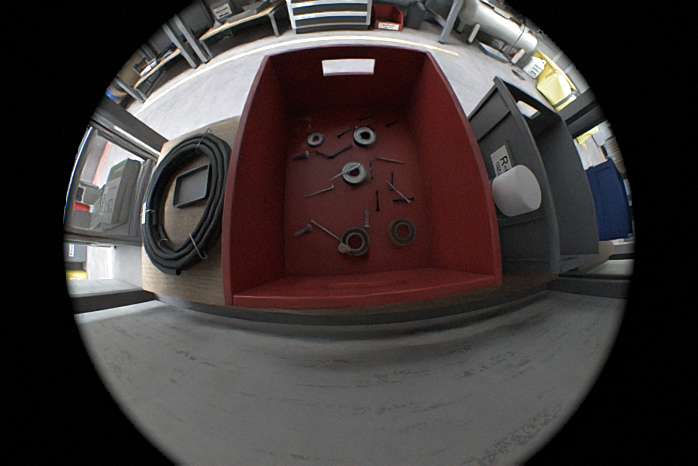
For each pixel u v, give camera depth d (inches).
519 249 9.04
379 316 14.00
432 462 2.52
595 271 14.99
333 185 11.99
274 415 5.10
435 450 3.02
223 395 5.51
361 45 7.04
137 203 13.97
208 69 26.98
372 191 12.30
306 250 11.85
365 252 11.29
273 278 9.54
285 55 7.20
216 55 27.99
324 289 6.92
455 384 6.53
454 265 8.82
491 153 10.62
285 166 12.34
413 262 11.79
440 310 14.03
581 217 7.78
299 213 12.11
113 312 8.01
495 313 14.63
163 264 10.26
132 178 13.45
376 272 11.71
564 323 7.40
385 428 4.61
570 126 9.05
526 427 2.10
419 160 12.21
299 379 8.09
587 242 7.15
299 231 11.66
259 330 14.45
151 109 26.26
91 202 11.46
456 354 9.38
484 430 3.10
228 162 11.22
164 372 5.19
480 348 9.27
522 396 3.79
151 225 11.32
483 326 12.50
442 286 5.63
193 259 10.61
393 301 5.56
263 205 8.76
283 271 11.28
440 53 27.19
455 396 5.66
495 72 27.40
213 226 10.66
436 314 13.99
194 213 12.68
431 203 11.21
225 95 25.10
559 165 9.52
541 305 12.67
